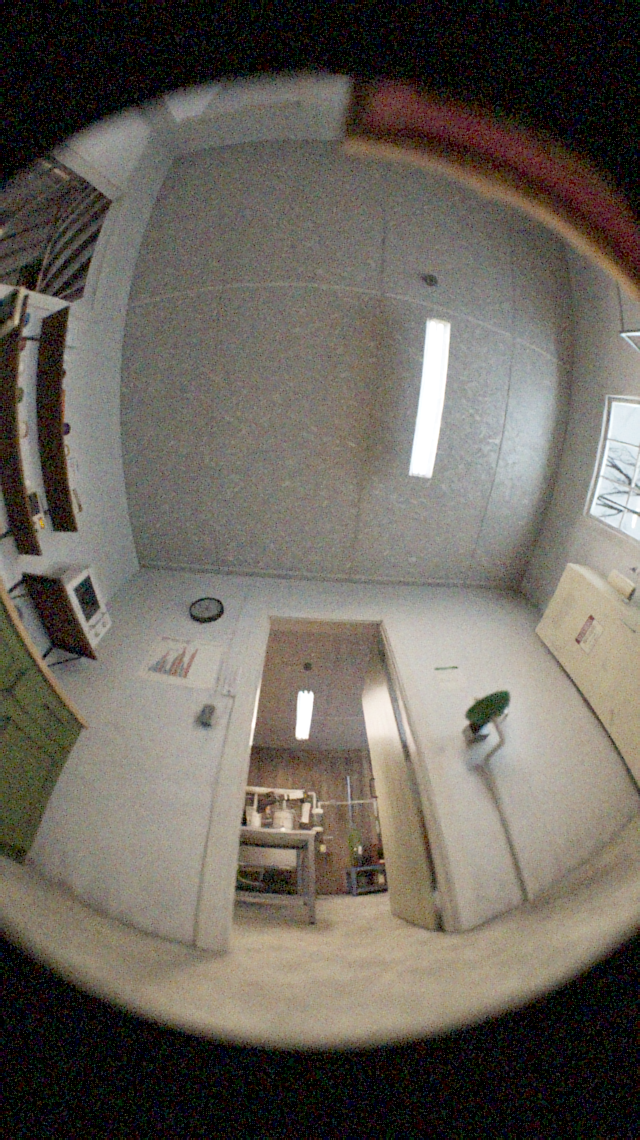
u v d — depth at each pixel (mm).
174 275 1234
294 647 2941
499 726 994
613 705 941
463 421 1890
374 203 933
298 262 1283
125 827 601
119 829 581
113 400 1627
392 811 1215
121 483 2005
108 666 1362
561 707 1243
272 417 1890
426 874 618
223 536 2326
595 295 827
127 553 2220
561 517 2039
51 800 532
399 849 963
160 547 2356
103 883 322
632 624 946
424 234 1081
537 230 749
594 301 880
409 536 2361
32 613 1080
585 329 1161
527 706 1308
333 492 2174
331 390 1805
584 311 1060
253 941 359
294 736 3930
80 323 944
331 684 3254
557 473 2047
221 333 1551
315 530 2322
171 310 1400
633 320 596
